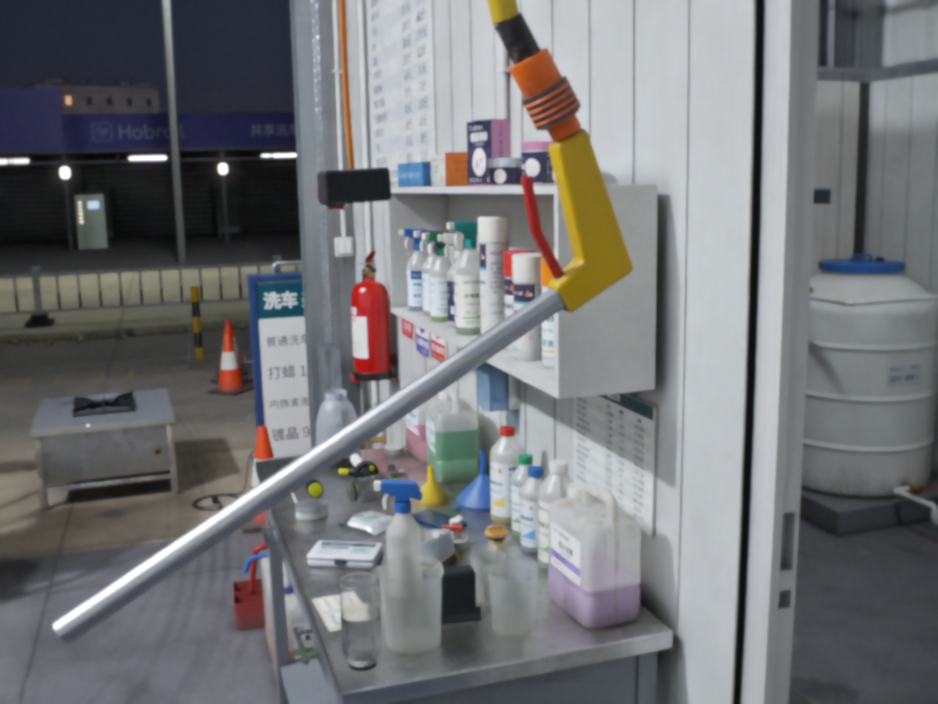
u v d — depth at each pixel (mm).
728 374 1506
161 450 5113
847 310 4381
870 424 4425
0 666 3286
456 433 2549
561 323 1614
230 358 7713
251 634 3525
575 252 691
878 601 3664
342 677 1560
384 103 3554
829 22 5234
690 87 1547
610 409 1908
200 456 5912
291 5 4194
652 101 1670
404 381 3605
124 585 622
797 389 1440
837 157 5107
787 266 1384
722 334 1515
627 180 1783
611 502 1690
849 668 3165
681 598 1701
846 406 4449
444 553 1996
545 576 1950
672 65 1595
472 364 672
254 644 3446
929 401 4498
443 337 2287
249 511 638
